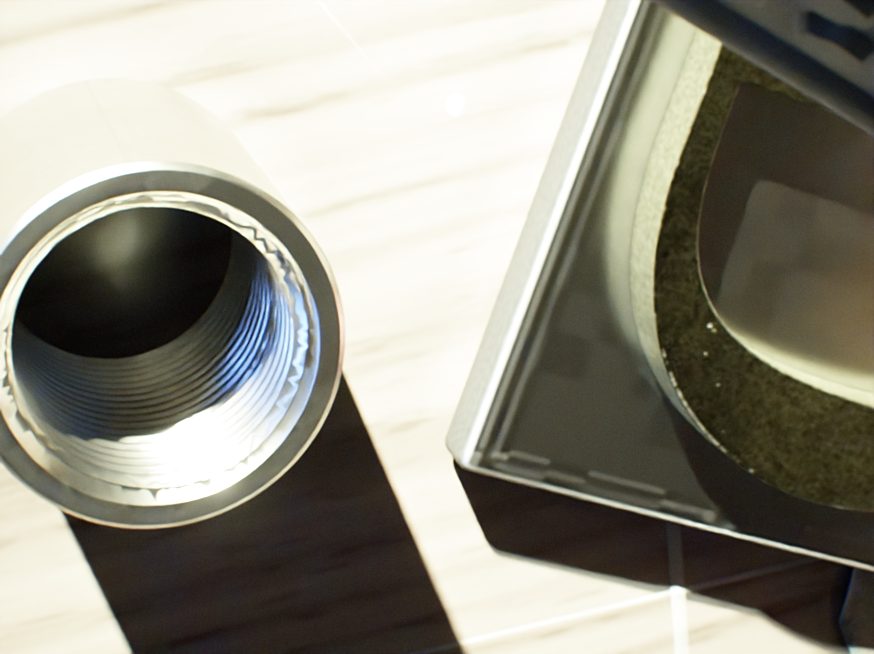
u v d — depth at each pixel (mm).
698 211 250
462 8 251
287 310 215
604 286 258
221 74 245
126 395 237
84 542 259
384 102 252
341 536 269
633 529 281
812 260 265
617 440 265
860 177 264
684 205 249
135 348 253
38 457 208
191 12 242
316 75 249
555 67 257
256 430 216
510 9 253
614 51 250
